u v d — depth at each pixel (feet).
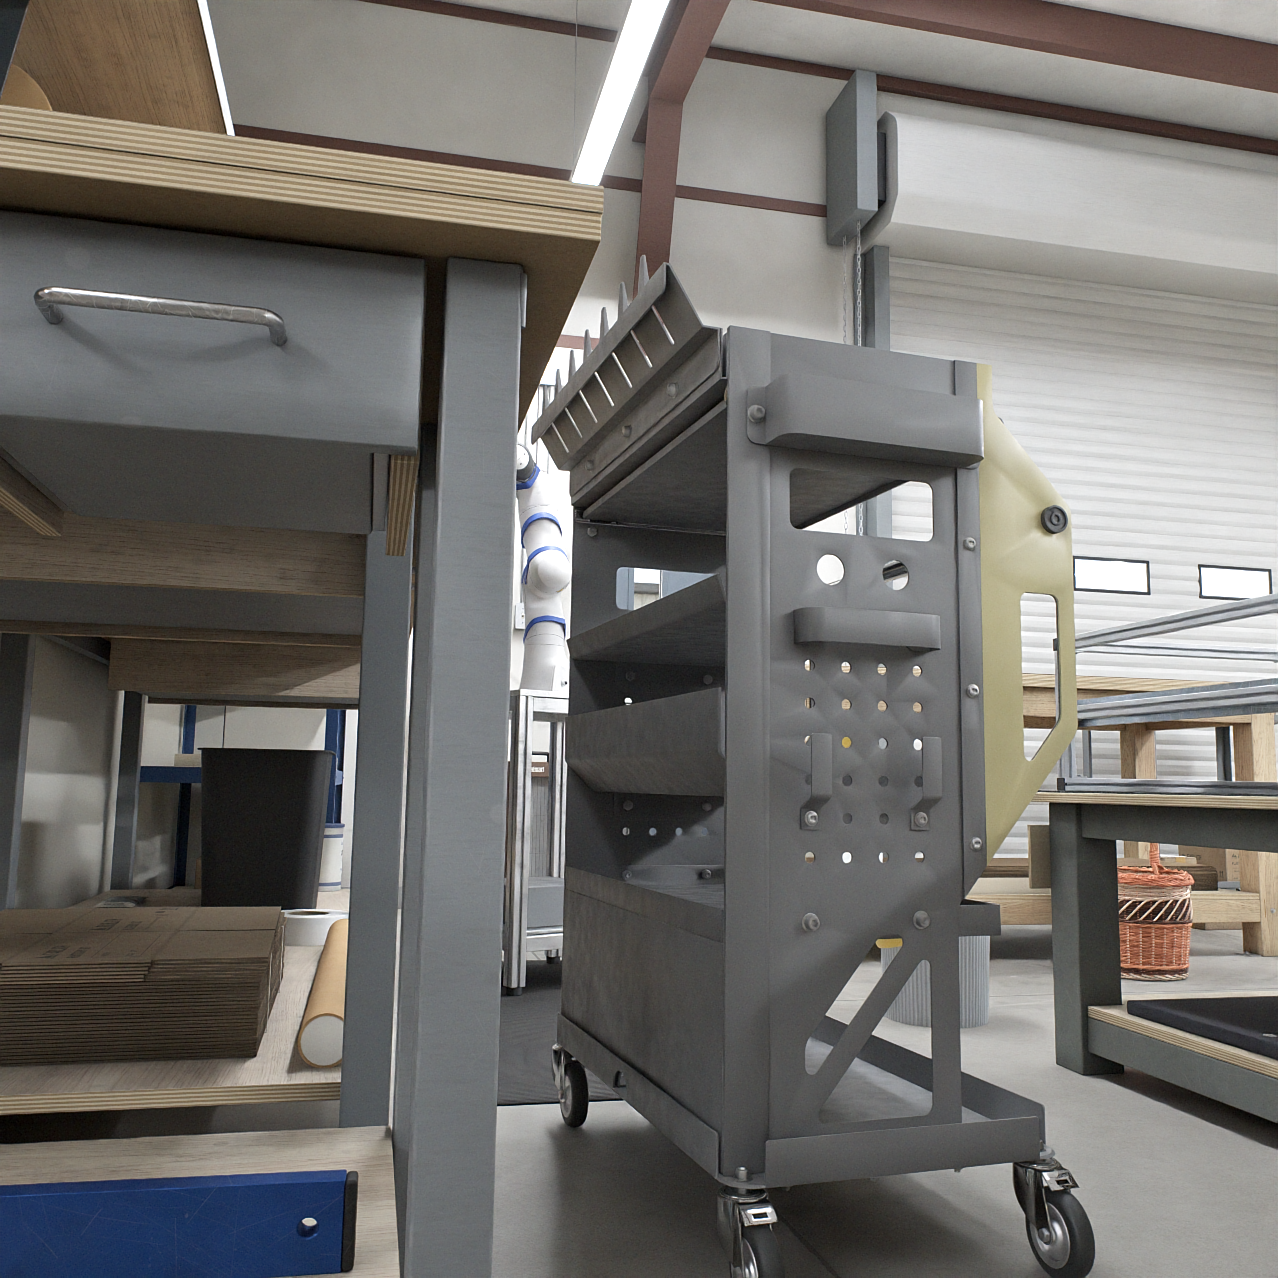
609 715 5.292
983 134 17.287
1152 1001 6.747
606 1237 4.355
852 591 4.264
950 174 17.037
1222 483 19.004
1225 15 16.942
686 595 4.424
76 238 2.311
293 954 6.901
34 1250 2.351
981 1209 4.710
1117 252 17.870
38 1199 2.363
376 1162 3.174
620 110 12.340
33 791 8.436
